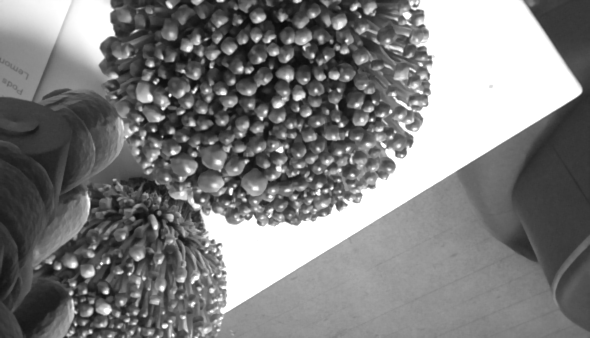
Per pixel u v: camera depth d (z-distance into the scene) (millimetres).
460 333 1514
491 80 312
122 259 284
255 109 194
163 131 213
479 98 319
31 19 315
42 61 328
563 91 312
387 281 1425
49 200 71
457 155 343
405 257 1372
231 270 418
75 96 87
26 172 68
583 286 771
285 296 1492
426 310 1474
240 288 429
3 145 68
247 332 1593
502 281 1389
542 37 296
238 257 410
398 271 1401
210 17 192
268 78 187
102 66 226
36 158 70
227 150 203
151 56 197
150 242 319
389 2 220
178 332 295
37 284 109
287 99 194
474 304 1445
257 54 184
